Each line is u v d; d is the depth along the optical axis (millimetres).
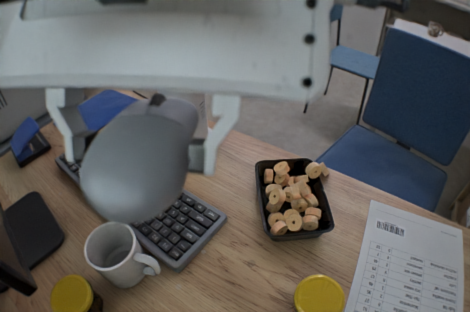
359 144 1033
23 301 359
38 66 124
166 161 137
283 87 129
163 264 426
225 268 421
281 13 118
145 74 127
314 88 129
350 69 1558
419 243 428
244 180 558
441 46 753
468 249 405
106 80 128
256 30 121
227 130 144
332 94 2211
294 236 436
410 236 440
